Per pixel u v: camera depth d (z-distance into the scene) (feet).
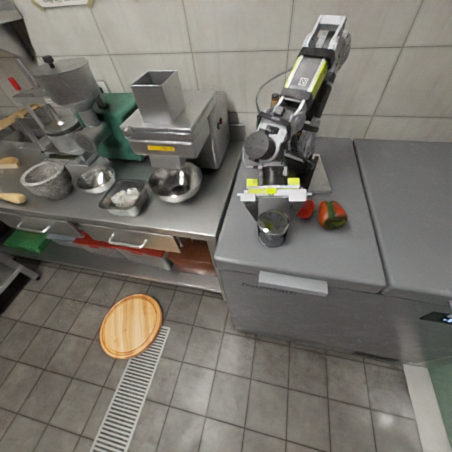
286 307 2.696
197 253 4.138
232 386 3.895
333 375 3.896
